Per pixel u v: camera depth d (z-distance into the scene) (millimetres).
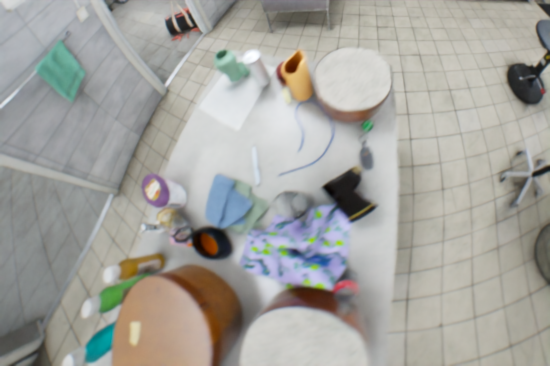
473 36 1859
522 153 674
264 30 2070
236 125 505
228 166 380
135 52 1016
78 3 462
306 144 474
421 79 1485
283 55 1767
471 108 1175
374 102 491
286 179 375
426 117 1188
